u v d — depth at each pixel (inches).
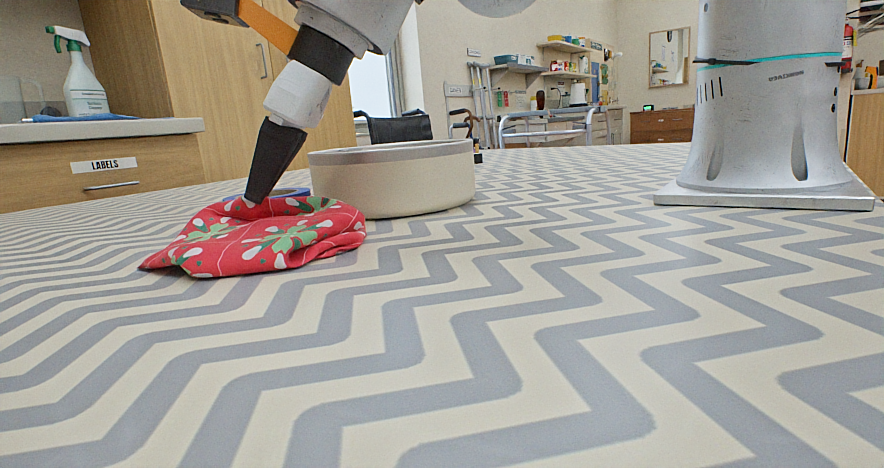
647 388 6.49
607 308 9.28
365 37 15.17
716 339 7.69
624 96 254.30
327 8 13.87
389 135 88.70
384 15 14.71
